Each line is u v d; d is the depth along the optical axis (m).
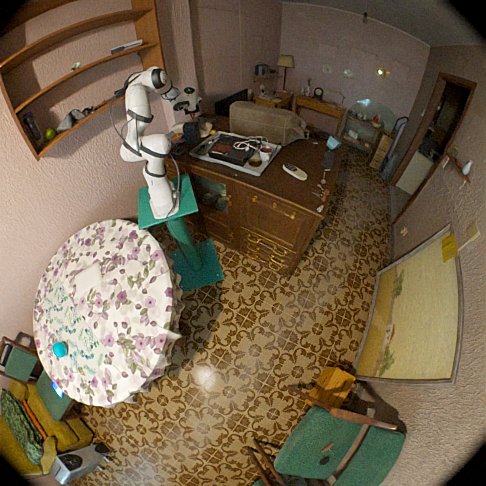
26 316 0.788
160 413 1.030
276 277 1.681
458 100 1.547
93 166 1.066
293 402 1.090
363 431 0.658
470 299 0.446
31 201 0.705
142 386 0.628
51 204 0.863
